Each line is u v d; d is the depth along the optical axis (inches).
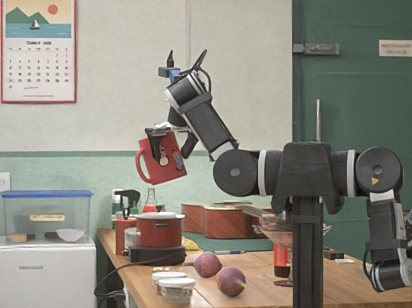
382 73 180.23
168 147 104.34
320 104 176.38
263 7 175.05
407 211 98.05
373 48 180.05
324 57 178.77
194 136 104.30
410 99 181.18
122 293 121.32
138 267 122.35
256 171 88.82
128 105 171.89
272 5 175.28
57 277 151.55
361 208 180.11
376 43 180.12
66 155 170.47
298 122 177.18
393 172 86.16
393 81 180.67
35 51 169.20
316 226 88.35
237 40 174.46
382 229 85.87
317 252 88.36
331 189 87.04
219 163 89.58
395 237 85.27
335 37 179.01
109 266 168.54
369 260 180.45
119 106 171.67
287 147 87.83
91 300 152.34
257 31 174.95
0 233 169.03
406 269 84.57
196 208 161.41
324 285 107.50
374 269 86.10
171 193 173.13
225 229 152.63
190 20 173.24
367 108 180.03
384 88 180.44
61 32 169.77
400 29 180.74
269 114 175.45
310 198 88.43
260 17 175.00
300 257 89.05
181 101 91.76
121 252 132.98
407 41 180.94
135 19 171.87
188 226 163.07
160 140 102.21
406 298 98.70
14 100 168.85
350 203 179.80
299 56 177.22
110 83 171.40
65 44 169.91
